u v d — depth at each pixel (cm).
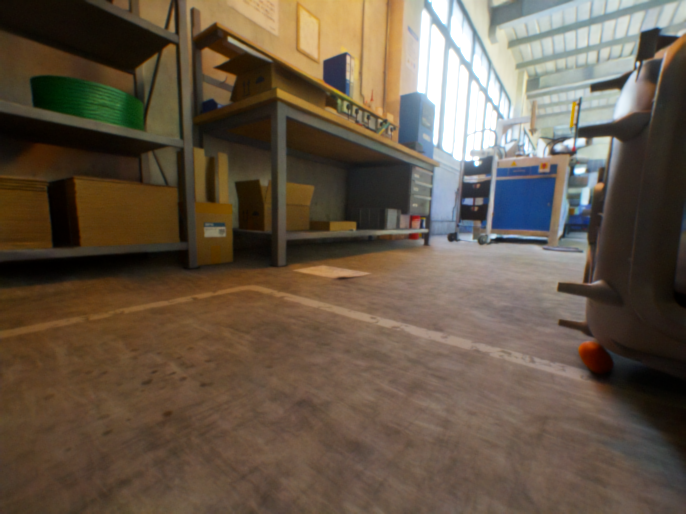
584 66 871.2
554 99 1148.6
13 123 104.1
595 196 51.7
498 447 33.1
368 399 41.2
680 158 31.6
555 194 333.0
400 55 332.5
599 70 859.7
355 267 150.8
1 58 120.6
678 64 32.4
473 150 393.0
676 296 35.8
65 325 64.1
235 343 57.7
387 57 336.8
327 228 192.1
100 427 34.3
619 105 43.4
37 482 27.2
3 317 67.6
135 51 130.2
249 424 35.5
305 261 165.8
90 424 34.7
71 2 100.6
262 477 28.4
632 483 29.0
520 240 428.9
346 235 186.9
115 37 120.1
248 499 26.2
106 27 113.7
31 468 28.6
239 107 146.0
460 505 26.2
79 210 102.0
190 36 175.5
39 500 25.5
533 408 40.3
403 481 28.4
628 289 37.5
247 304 83.1
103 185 106.2
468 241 348.3
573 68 916.5
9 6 103.5
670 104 31.7
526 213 351.7
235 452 31.3
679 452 33.2
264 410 38.2
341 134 172.1
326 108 273.1
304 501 26.1
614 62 839.5
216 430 34.4
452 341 61.9
